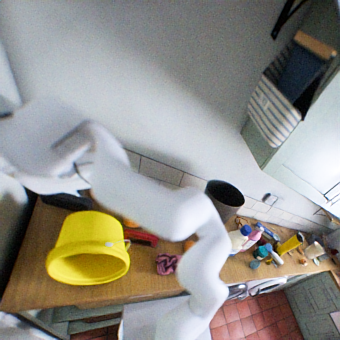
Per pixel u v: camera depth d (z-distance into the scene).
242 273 0.977
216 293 0.299
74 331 0.931
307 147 0.608
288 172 0.682
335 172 0.794
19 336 0.589
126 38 0.438
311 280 2.183
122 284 0.568
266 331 1.945
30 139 0.233
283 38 0.530
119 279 0.570
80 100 0.510
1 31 0.378
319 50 0.372
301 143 0.584
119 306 0.837
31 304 0.421
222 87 0.591
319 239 2.114
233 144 0.792
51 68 0.443
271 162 0.607
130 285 0.582
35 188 0.376
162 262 0.683
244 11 0.460
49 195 0.530
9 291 0.410
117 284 0.559
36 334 0.642
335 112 0.520
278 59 0.467
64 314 0.705
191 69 0.527
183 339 0.357
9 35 0.385
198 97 0.594
